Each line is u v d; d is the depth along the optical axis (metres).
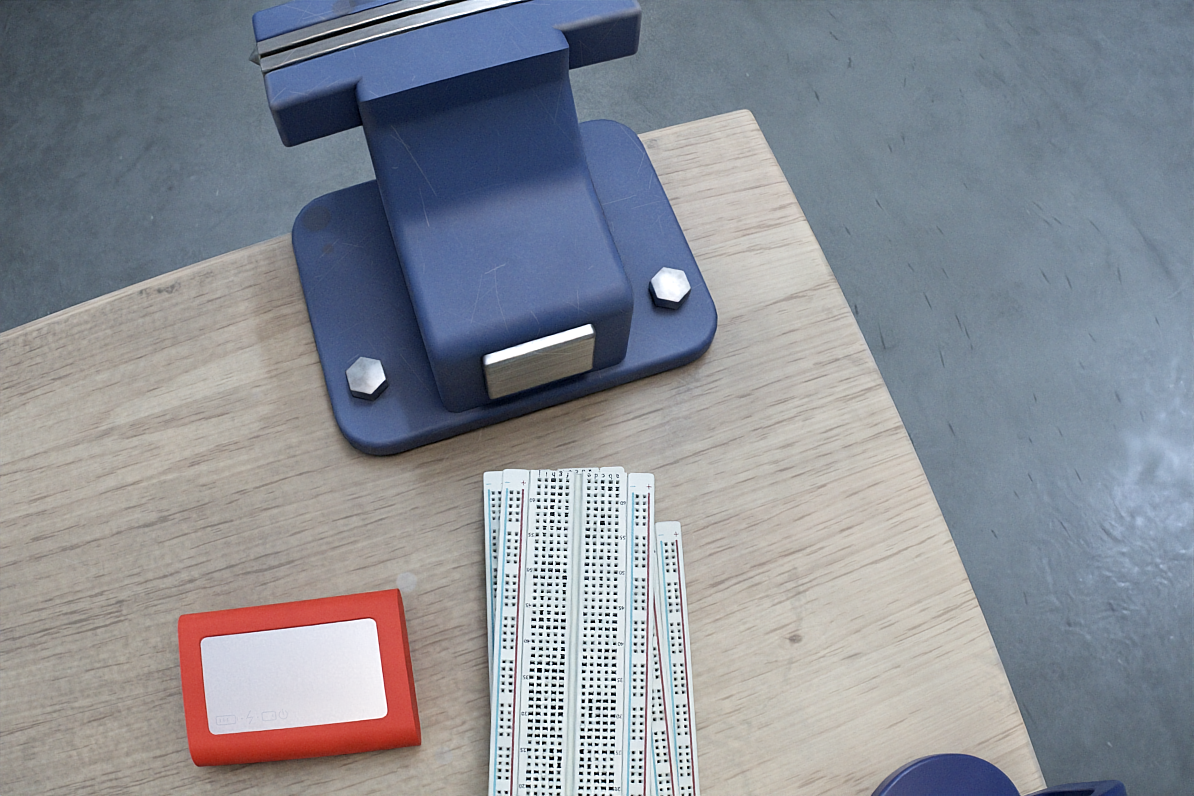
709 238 0.472
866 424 0.441
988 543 1.324
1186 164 1.580
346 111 0.363
